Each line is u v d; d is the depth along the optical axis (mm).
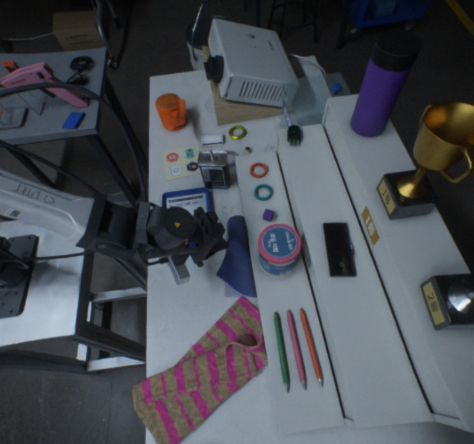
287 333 604
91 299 1323
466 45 2251
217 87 943
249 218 734
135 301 1460
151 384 624
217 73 870
